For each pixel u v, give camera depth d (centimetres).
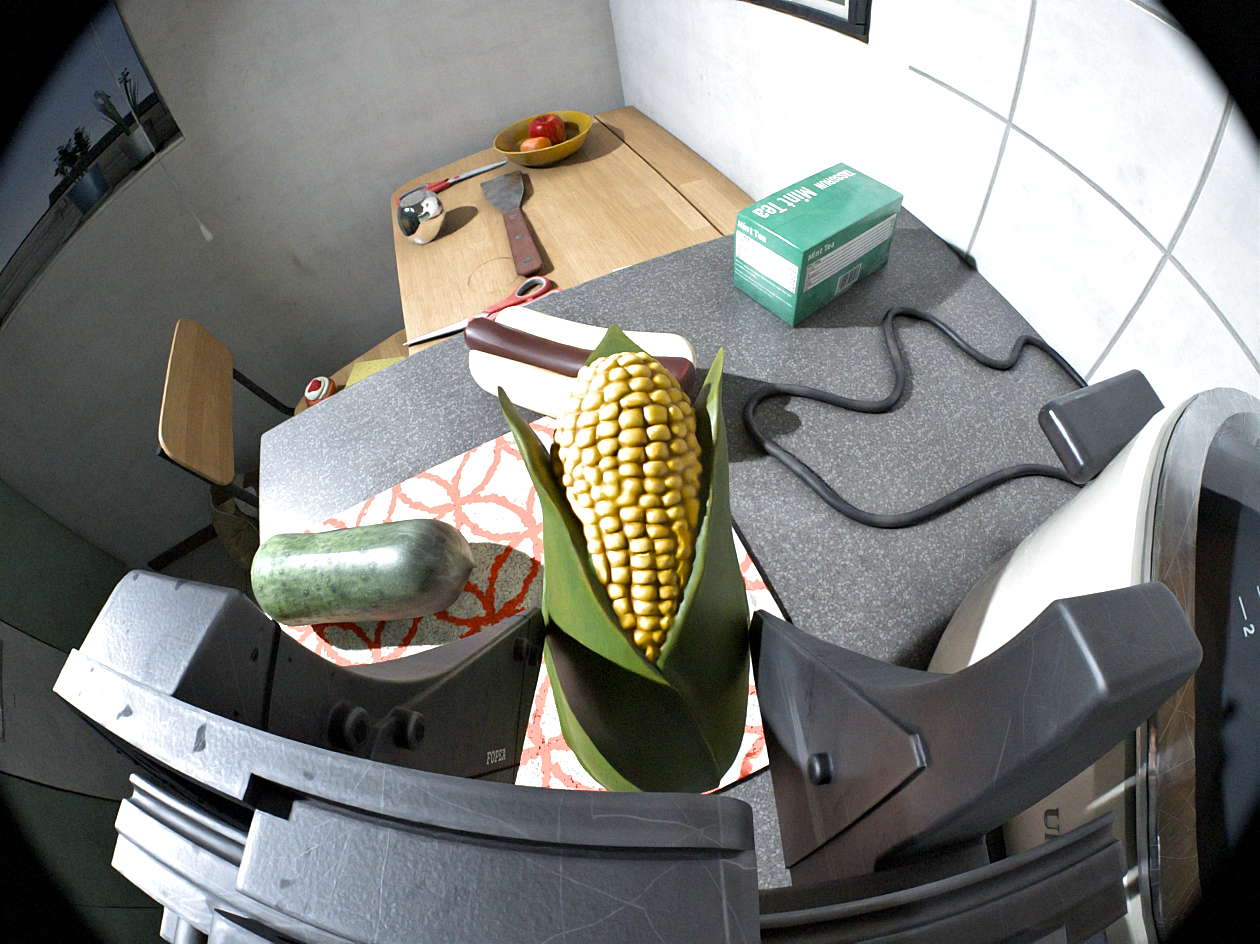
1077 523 12.7
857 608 25.4
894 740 5.7
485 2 65.1
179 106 50.9
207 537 140.9
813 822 8.1
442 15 64.2
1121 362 25.2
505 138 81.5
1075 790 7.9
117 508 111.1
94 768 74.0
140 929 51.2
